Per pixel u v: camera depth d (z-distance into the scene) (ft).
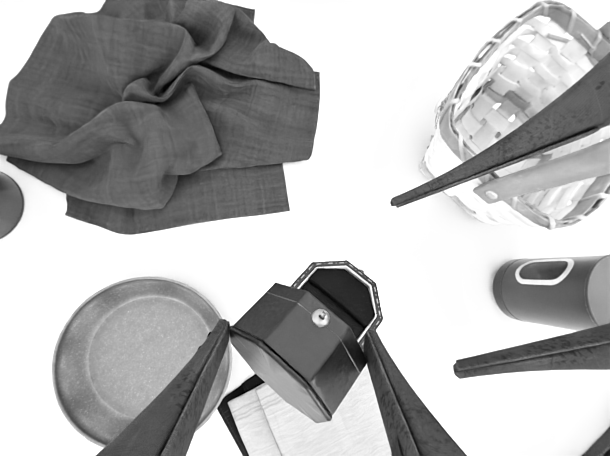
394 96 1.237
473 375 0.444
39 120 0.998
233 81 1.108
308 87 1.161
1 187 0.890
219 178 1.081
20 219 0.965
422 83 1.265
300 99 1.165
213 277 1.043
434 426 0.266
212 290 1.037
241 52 1.120
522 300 1.052
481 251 1.216
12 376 0.912
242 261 1.065
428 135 1.240
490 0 1.379
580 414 1.203
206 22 1.046
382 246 1.152
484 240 1.224
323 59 1.206
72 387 0.895
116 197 0.937
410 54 1.273
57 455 0.906
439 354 1.138
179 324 0.994
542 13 0.957
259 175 1.103
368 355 0.406
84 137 0.898
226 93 1.102
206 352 0.345
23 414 0.905
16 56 1.024
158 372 0.968
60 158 0.923
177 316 0.996
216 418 0.991
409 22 1.292
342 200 1.149
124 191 0.925
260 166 1.109
